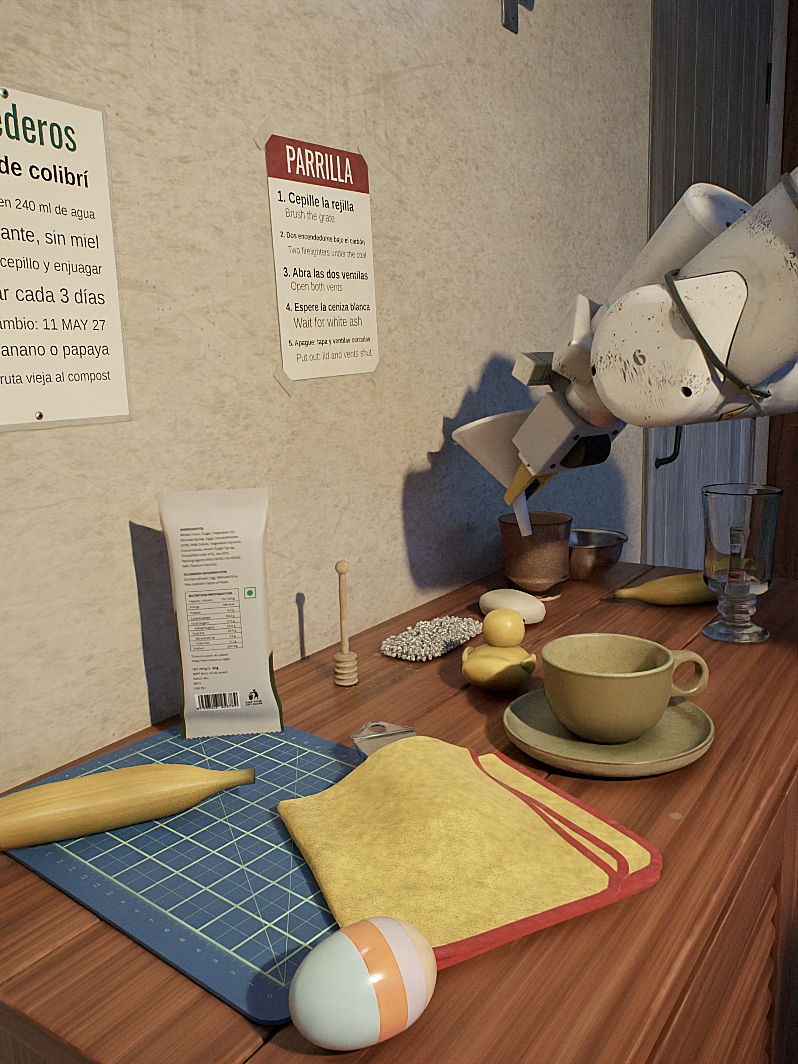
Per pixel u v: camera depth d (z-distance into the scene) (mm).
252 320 754
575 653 668
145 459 671
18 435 583
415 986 352
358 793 530
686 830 516
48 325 590
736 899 489
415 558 1000
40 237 580
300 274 798
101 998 393
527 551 990
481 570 1133
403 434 960
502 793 527
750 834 516
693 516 1919
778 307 546
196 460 714
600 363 634
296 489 820
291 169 777
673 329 584
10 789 594
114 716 666
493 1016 375
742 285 555
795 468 2447
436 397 1009
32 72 571
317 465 842
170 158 668
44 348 589
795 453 2441
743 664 786
